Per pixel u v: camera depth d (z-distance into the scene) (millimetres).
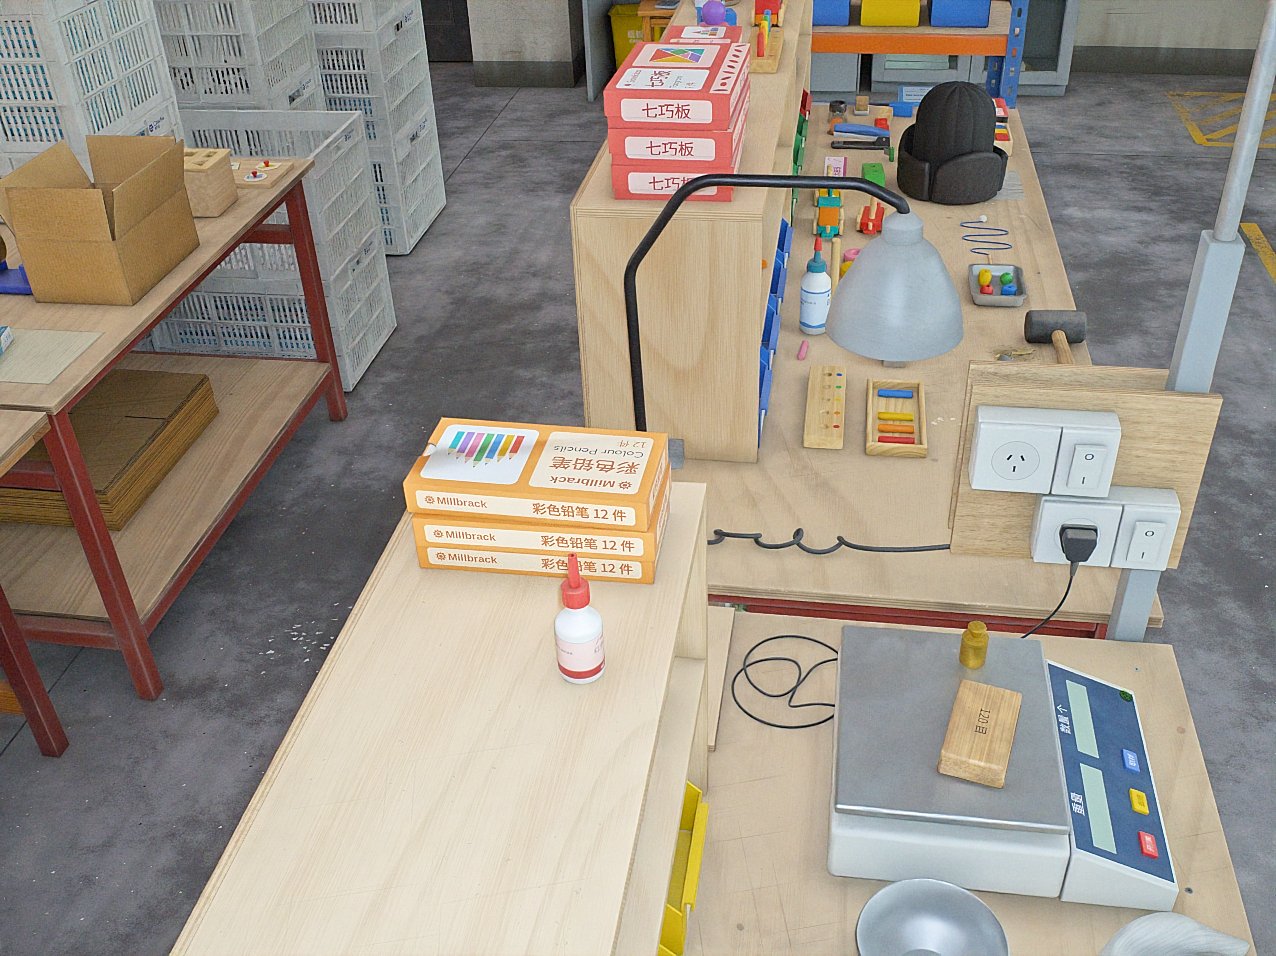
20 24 2570
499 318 3969
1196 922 1069
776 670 1467
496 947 713
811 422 1882
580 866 759
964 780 1169
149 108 2924
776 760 1350
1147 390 1299
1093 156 4995
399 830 787
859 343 1450
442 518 973
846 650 1325
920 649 1322
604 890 744
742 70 1664
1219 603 2701
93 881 2188
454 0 6253
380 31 4018
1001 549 1434
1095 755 1247
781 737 1378
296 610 2796
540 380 3626
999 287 2283
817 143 2971
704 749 1273
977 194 2607
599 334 1753
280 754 845
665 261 1672
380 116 4119
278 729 2487
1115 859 1141
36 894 2167
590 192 1685
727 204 1632
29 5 2504
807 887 1211
